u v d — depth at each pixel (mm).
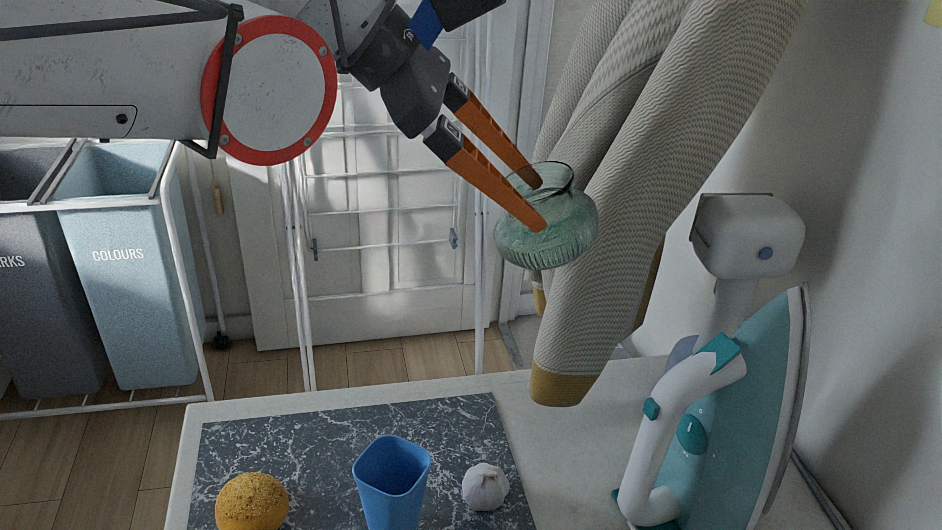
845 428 716
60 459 1804
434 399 834
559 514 708
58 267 1610
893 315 643
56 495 1709
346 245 2061
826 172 719
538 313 945
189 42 315
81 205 1490
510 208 511
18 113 276
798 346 588
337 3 438
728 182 900
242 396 2044
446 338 2329
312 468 735
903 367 635
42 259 1576
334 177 1925
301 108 362
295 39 341
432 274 2198
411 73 460
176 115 325
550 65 1961
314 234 2014
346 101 1813
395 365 2200
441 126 462
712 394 607
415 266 2164
